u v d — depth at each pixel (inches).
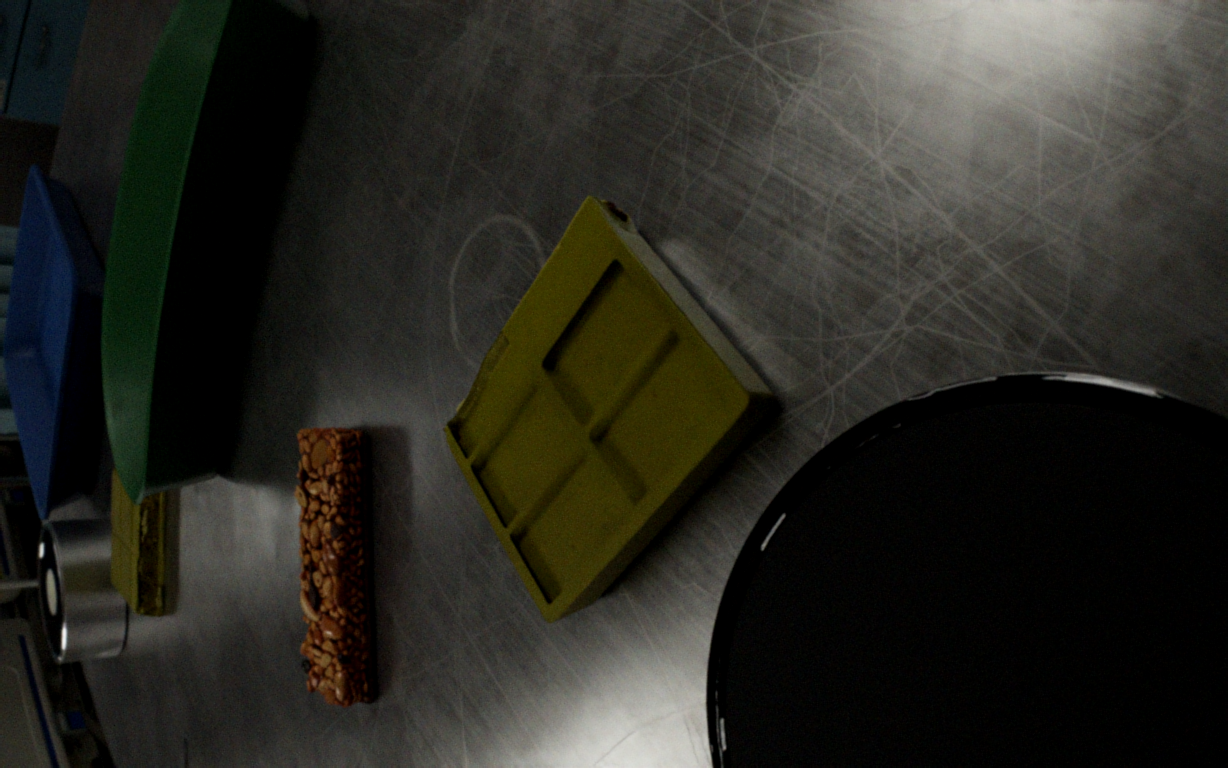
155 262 16.30
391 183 11.22
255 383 14.09
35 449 24.38
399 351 10.92
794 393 6.91
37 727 88.60
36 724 88.87
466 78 10.14
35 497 22.74
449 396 10.13
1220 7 4.62
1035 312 5.56
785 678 5.14
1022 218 5.63
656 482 7.22
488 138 9.78
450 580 10.05
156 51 14.44
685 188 7.75
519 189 9.36
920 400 4.59
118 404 15.60
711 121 7.55
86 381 21.04
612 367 7.60
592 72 8.63
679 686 7.62
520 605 9.16
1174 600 3.62
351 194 11.97
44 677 95.55
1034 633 4.10
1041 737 4.02
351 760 11.73
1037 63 5.52
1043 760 4.00
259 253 14.17
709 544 7.45
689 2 7.75
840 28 6.64
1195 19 4.74
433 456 10.33
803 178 6.89
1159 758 3.59
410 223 10.85
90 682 23.22
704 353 6.75
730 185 7.40
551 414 8.13
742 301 7.29
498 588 9.43
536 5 9.29
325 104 12.72
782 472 6.97
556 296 7.95
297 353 12.98
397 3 11.40
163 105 15.18
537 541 8.22
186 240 13.26
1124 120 5.11
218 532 15.23
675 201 7.82
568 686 8.62
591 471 7.75
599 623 8.34
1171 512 3.66
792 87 6.96
